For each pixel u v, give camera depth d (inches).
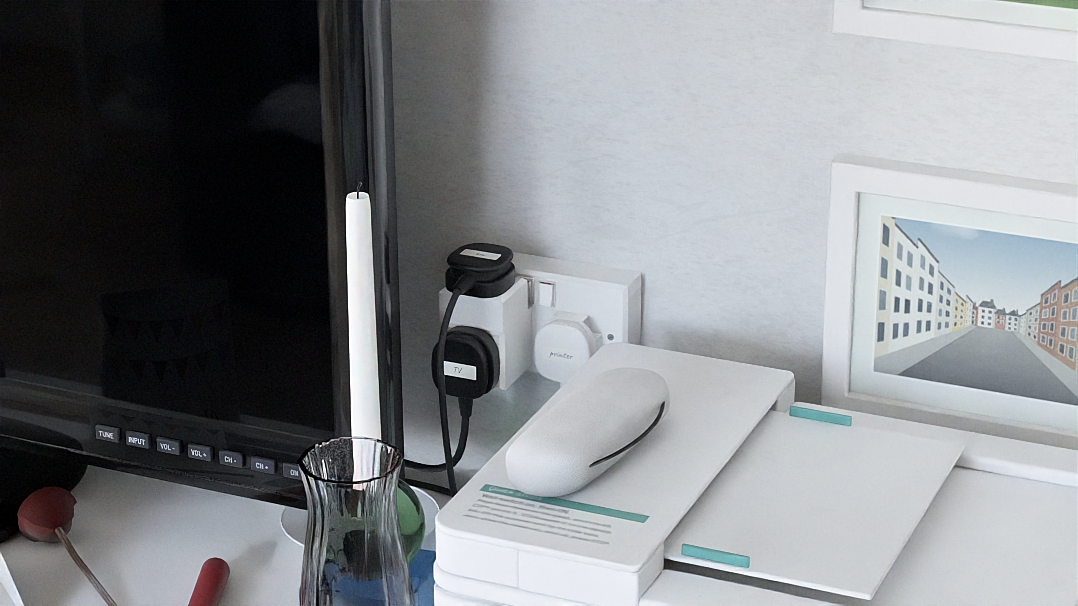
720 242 74.16
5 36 72.15
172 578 74.87
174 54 70.04
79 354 75.43
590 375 71.16
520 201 76.37
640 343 76.53
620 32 72.93
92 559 75.94
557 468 63.48
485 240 77.39
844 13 69.02
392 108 69.43
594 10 73.00
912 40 68.52
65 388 76.14
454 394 74.53
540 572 62.30
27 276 75.12
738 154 72.86
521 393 78.94
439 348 72.40
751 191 73.13
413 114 76.75
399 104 76.82
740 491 65.84
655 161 74.03
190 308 73.11
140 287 73.56
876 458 67.52
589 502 64.20
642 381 67.15
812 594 62.49
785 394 70.70
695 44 72.12
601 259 75.99
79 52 71.32
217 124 70.33
